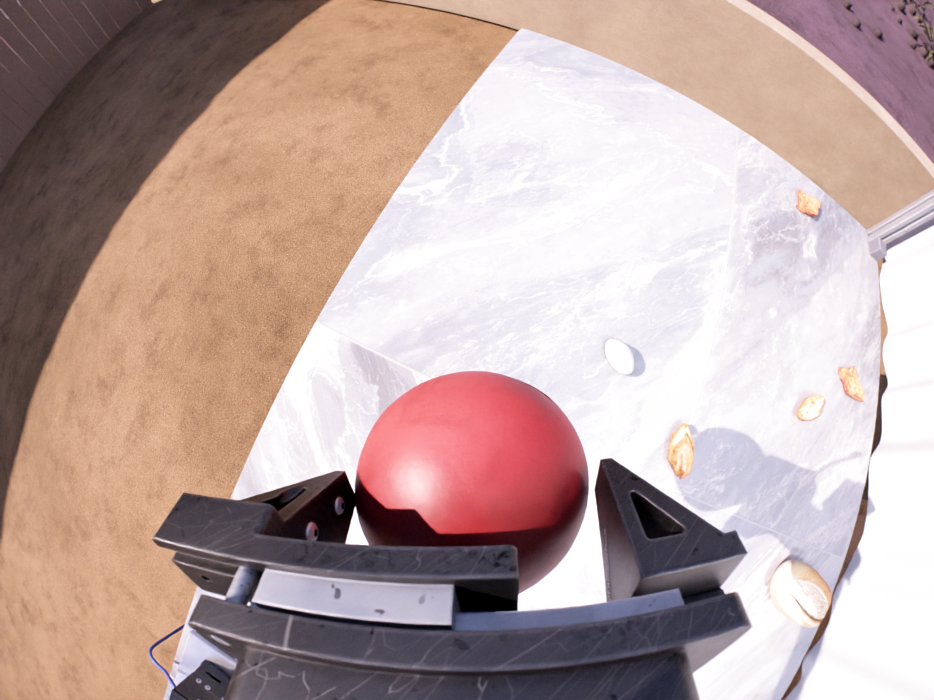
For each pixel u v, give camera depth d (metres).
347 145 1.374
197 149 1.386
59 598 0.896
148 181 1.350
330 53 1.529
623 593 0.085
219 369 1.163
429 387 0.128
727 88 1.282
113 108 1.507
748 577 0.302
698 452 0.335
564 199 0.394
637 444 0.336
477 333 0.358
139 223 1.297
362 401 0.341
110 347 1.169
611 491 0.102
